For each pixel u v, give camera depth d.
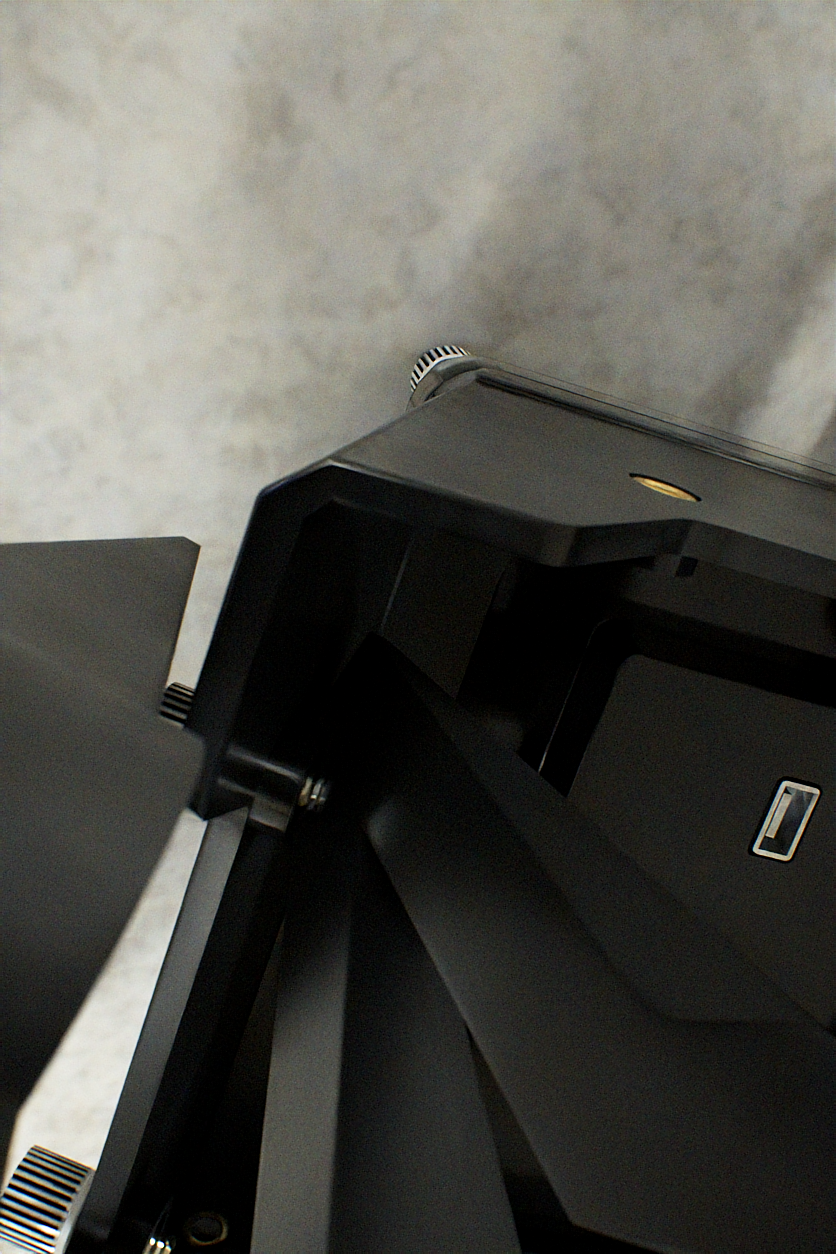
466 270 0.157
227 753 0.094
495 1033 0.085
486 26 0.145
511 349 0.164
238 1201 0.161
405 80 0.145
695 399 0.177
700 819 0.147
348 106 0.144
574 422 0.131
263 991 0.153
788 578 0.109
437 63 0.145
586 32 0.149
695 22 0.153
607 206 0.160
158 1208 0.123
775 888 0.150
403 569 0.141
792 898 0.151
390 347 0.158
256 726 0.100
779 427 0.184
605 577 0.147
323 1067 0.100
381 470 0.089
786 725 0.145
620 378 0.171
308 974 0.108
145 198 0.140
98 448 0.151
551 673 0.150
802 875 0.150
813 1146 0.062
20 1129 0.192
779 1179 0.063
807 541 0.113
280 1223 0.096
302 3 0.137
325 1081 0.099
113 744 0.050
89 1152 0.198
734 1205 0.064
